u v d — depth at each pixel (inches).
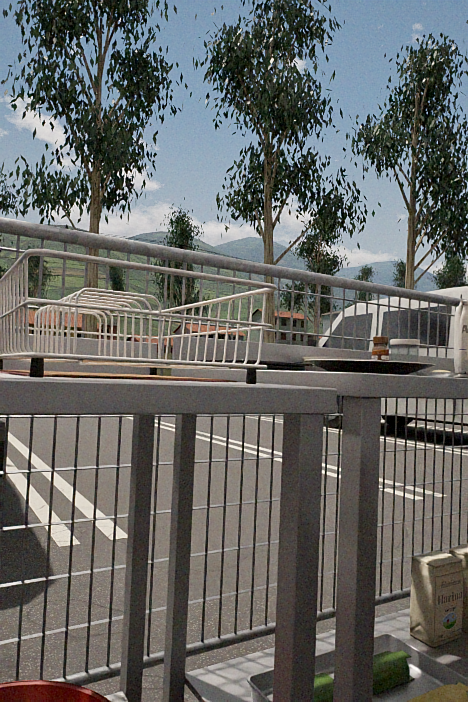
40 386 17.05
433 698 38.17
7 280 25.48
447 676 42.20
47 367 38.22
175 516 42.37
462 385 28.44
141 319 25.43
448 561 49.99
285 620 23.25
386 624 52.79
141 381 21.05
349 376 25.35
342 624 25.33
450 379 27.92
